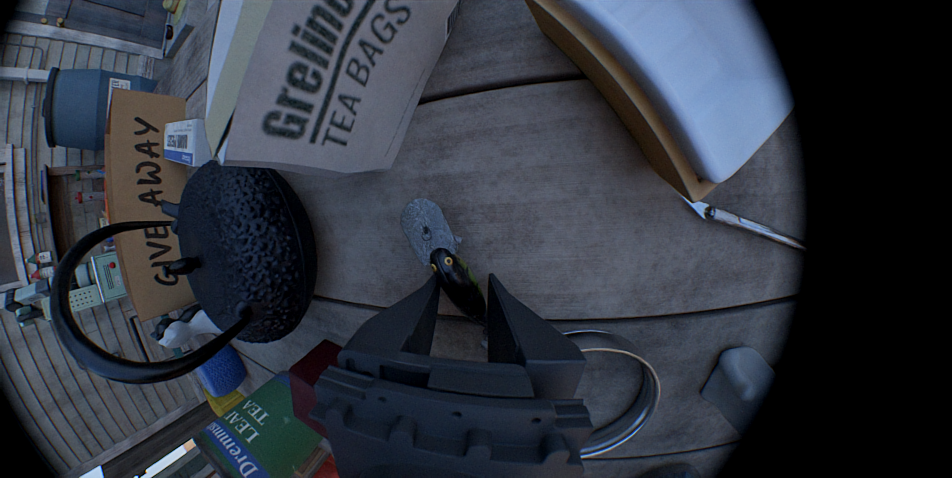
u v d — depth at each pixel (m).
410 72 0.104
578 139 0.101
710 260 0.068
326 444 0.253
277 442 0.165
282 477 0.148
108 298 0.748
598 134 0.095
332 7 0.054
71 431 0.582
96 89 0.784
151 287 0.258
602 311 0.103
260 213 0.134
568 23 0.067
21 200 0.615
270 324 0.142
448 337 0.150
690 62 0.051
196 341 0.450
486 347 0.119
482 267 0.135
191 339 0.474
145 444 1.052
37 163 0.717
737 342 0.053
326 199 0.181
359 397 0.056
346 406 0.054
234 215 0.129
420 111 0.139
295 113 0.067
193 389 1.632
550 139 0.108
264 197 0.139
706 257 0.069
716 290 0.065
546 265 0.117
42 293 0.492
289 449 0.168
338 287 0.188
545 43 0.099
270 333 0.149
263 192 0.140
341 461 0.055
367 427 0.052
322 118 0.076
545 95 0.105
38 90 0.638
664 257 0.083
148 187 0.261
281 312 0.142
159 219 0.277
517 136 0.116
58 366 0.686
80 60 0.878
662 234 0.083
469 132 0.128
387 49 0.082
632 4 0.057
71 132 0.737
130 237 0.236
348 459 0.054
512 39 0.107
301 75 0.061
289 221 0.145
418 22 0.079
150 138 0.258
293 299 0.145
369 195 0.163
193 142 0.211
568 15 0.066
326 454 1.310
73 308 0.579
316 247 0.193
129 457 0.867
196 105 0.282
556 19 0.069
